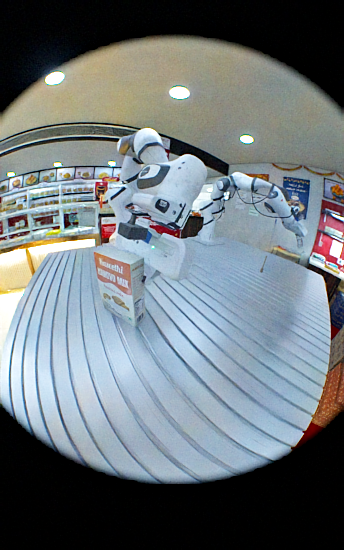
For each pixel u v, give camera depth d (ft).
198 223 8.306
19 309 0.743
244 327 1.082
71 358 0.600
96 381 0.518
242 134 4.205
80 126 3.148
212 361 0.771
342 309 1.175
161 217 0.859
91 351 0.714
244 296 1.574
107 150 5.595
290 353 0.706
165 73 1.146
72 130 3.047
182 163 0.798
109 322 1.019
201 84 1.578
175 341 0.937
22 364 0.326
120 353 0.766
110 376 0.580
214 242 4.094
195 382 0.617
